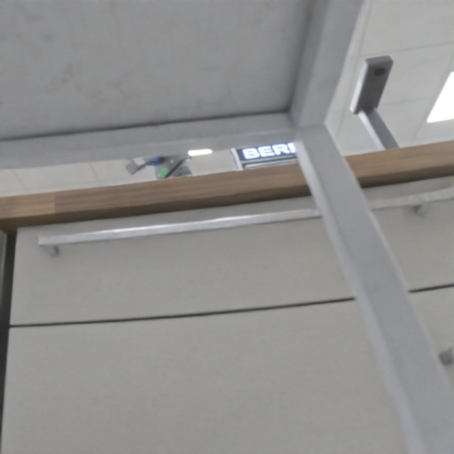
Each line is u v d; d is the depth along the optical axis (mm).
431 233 525
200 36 347
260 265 549
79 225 647
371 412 411
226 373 471
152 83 387
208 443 426
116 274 583
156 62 368
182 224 571
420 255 510
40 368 517
